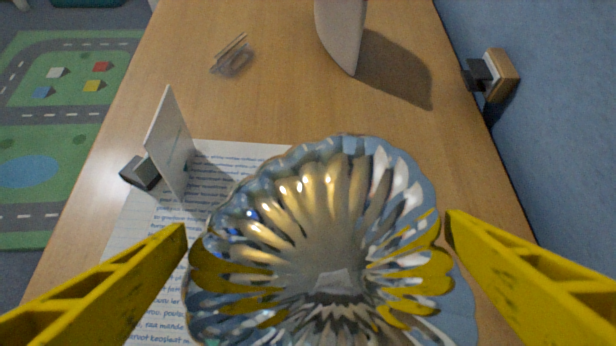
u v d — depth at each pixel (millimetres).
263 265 85
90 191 280
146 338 218
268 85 361
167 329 221
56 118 1339
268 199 93
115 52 1590
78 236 257
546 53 278
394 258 83
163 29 415
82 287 73
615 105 217
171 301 231
